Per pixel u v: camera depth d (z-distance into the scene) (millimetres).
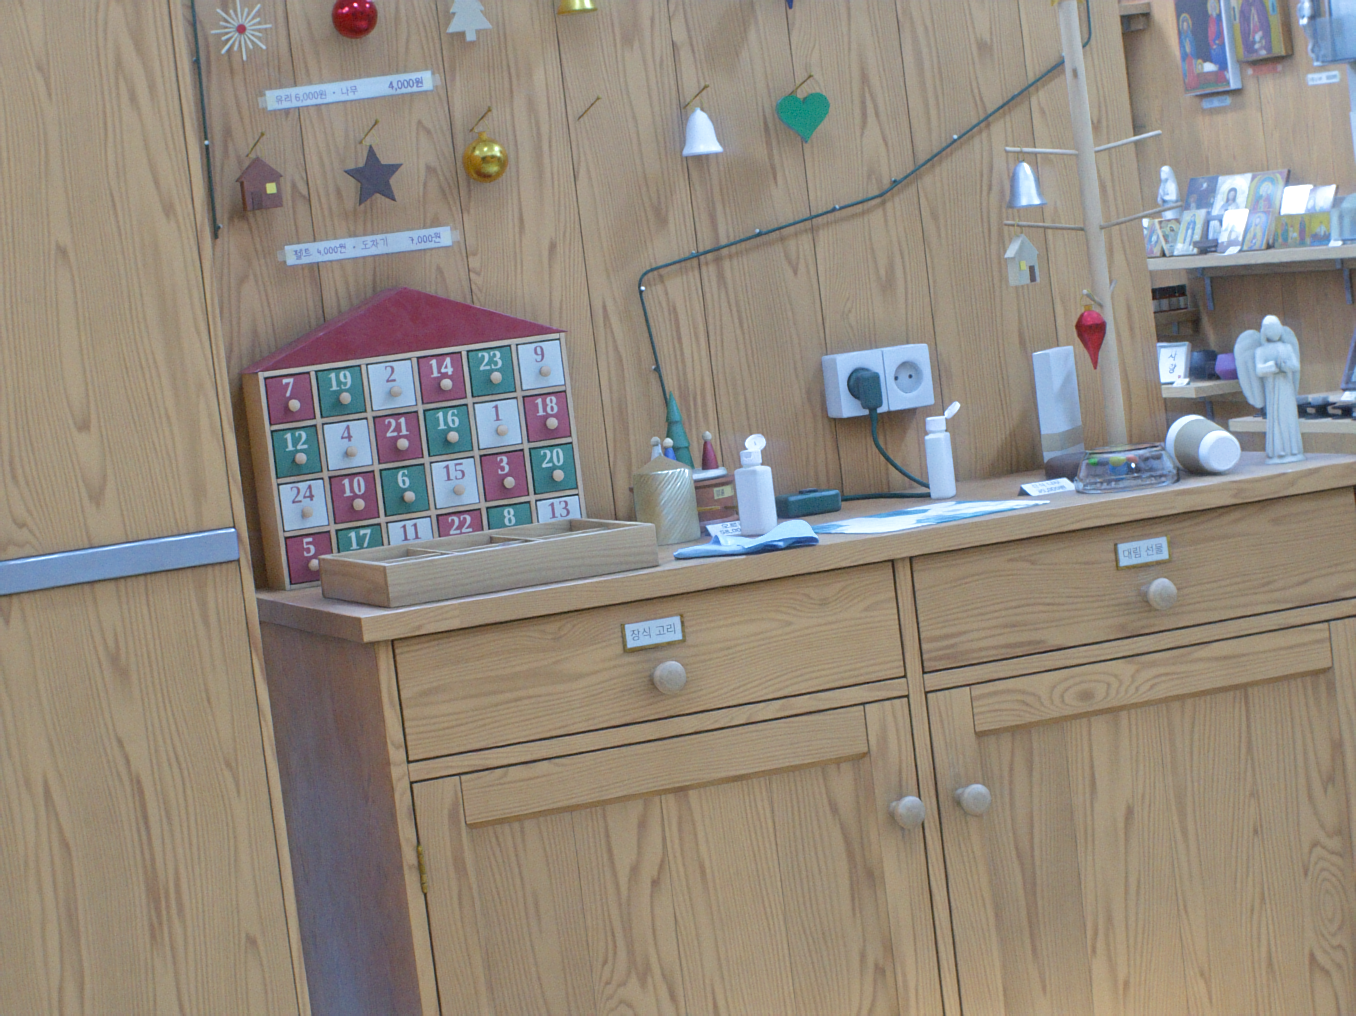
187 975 3425
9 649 3354
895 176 4426
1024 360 4498
